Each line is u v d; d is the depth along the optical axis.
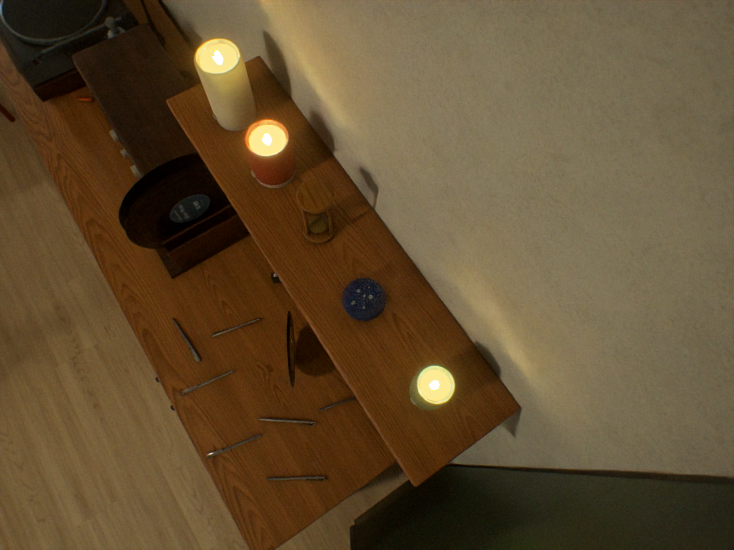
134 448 1.962
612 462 0.619
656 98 0.306
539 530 0.596
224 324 1.287
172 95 1.288
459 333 0.827
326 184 0.773
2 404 2.002
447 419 0.780
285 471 1.173
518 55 0.388
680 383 0.429
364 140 0.763
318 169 0.924
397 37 0.525
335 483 1.168
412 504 1.355
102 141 1.460
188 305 1.301
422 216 0.725
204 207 1.240
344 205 0.901
